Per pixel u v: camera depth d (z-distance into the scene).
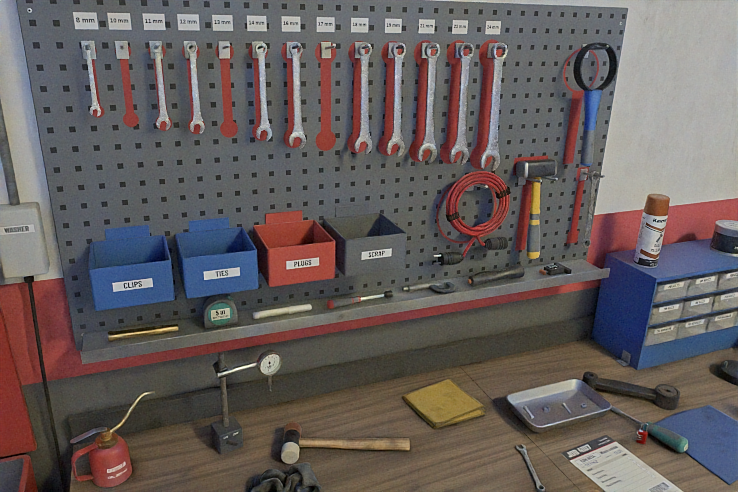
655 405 1.561
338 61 1.282
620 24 1.512
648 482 1.297
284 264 1.231
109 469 1.234
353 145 1.361
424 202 1.482
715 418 1.511
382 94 1.344
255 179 1.304
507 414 1.512
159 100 1.141
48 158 1.140
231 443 1.347
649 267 1.677
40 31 1.065
